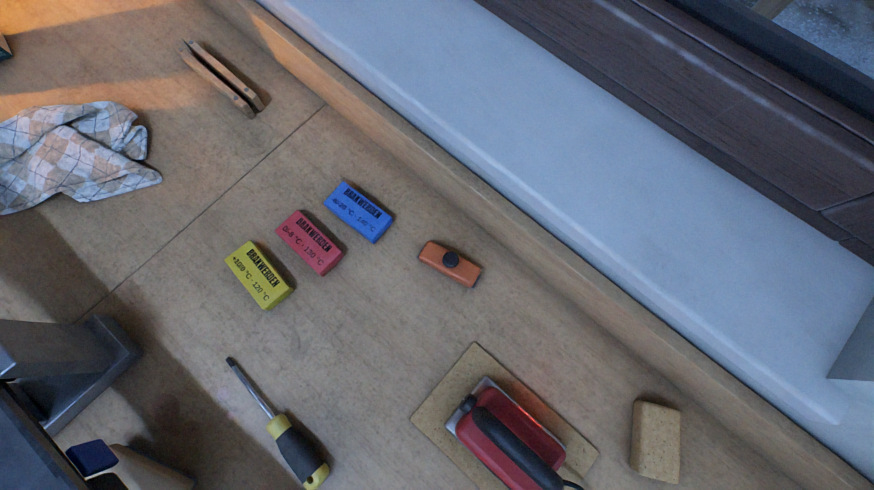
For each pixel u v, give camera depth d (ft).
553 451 1.479
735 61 1.026
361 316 1.800
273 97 2.132
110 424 1.663
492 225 1.780
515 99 1.371
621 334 1.690
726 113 1.074
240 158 2.025
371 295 1.828
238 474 1.612
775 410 1.393
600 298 1.559
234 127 2.077
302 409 1.684
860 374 1.040
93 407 1.682
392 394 1.704
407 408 1.688
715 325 1.153
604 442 1.656
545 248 1.566
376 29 1.454
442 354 1.754
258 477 1.609
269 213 1.940
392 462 1.628
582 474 1.603
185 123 2.082
